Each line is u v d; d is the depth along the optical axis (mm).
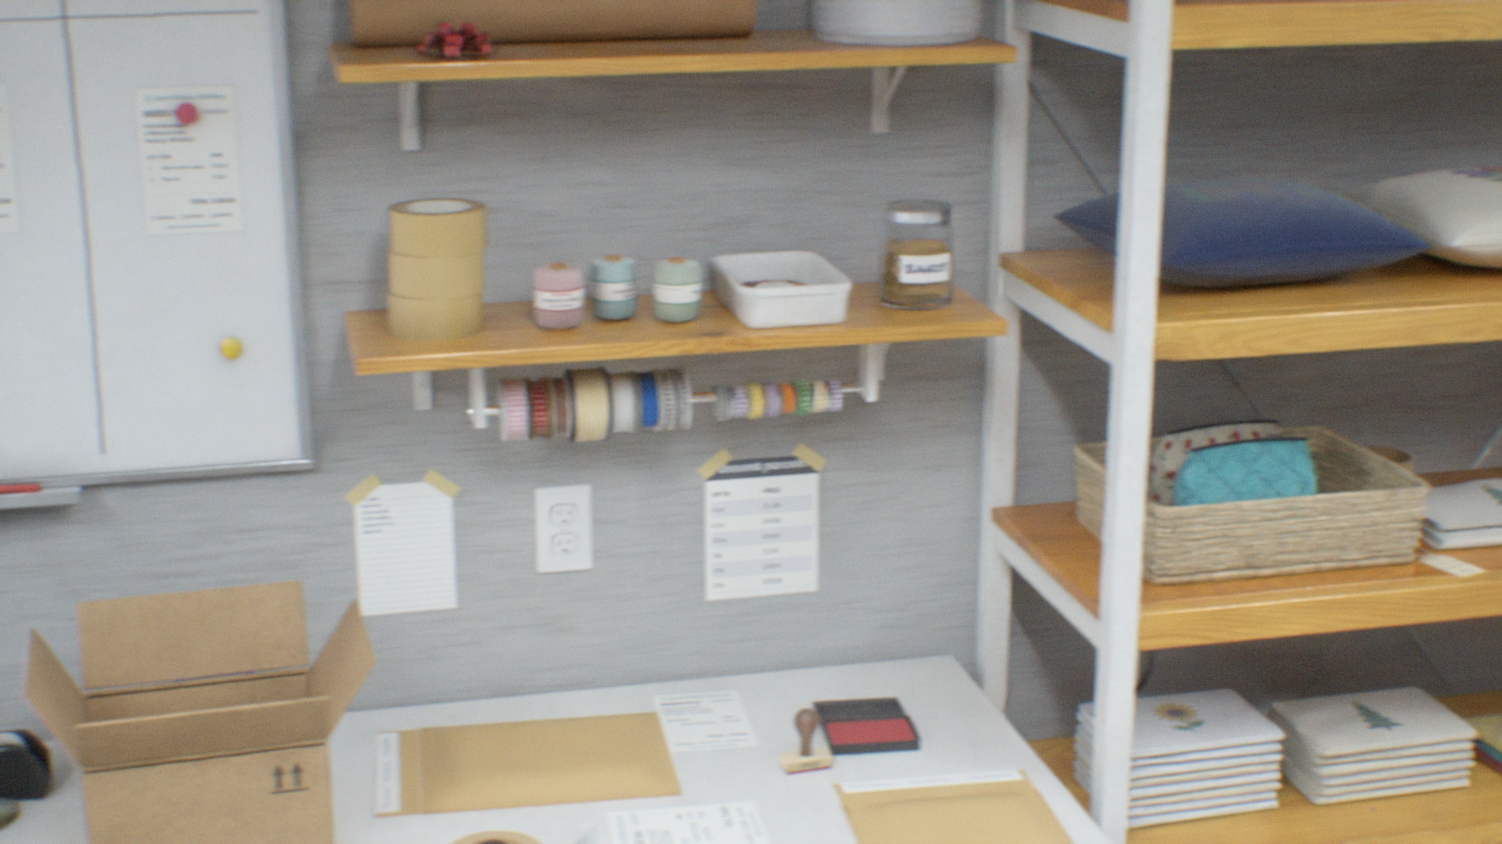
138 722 2120
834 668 2800
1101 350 2374
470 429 2615
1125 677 2404
